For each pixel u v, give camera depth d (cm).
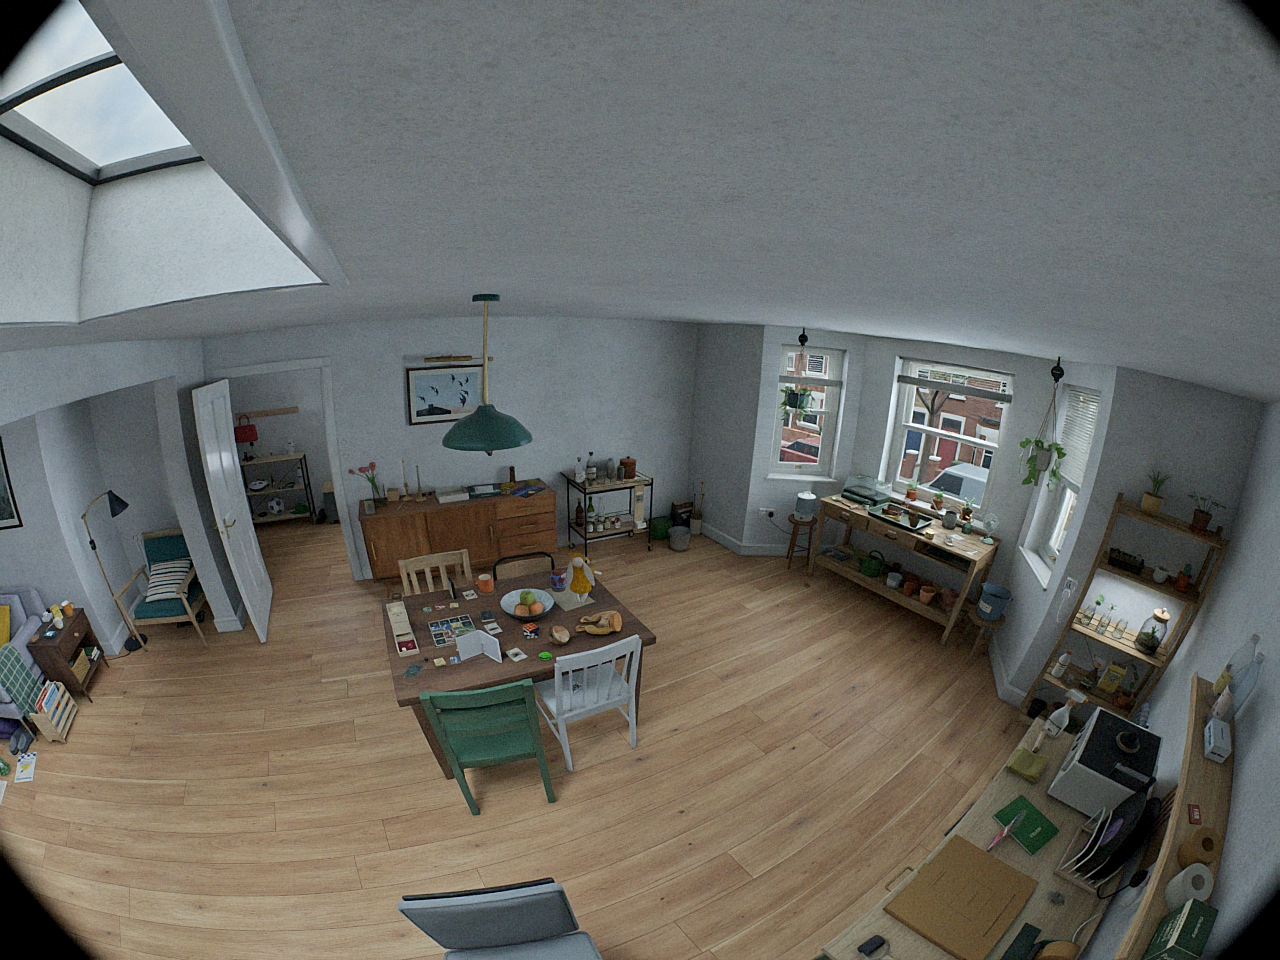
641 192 45.3
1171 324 48.8
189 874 66.1
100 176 39.7
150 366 160.1
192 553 225.1
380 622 303.7
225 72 9.4
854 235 55.2
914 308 129.1
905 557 382.0
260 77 12.2
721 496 473.1
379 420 336.5
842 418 413.1
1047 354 210.7
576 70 19.4
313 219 41.3
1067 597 190.4
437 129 25.7
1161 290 35.2
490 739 168.6
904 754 200.2
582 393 424.7
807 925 107.4
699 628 333.5
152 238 59.5
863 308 154.0
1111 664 160.1
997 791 92.7
